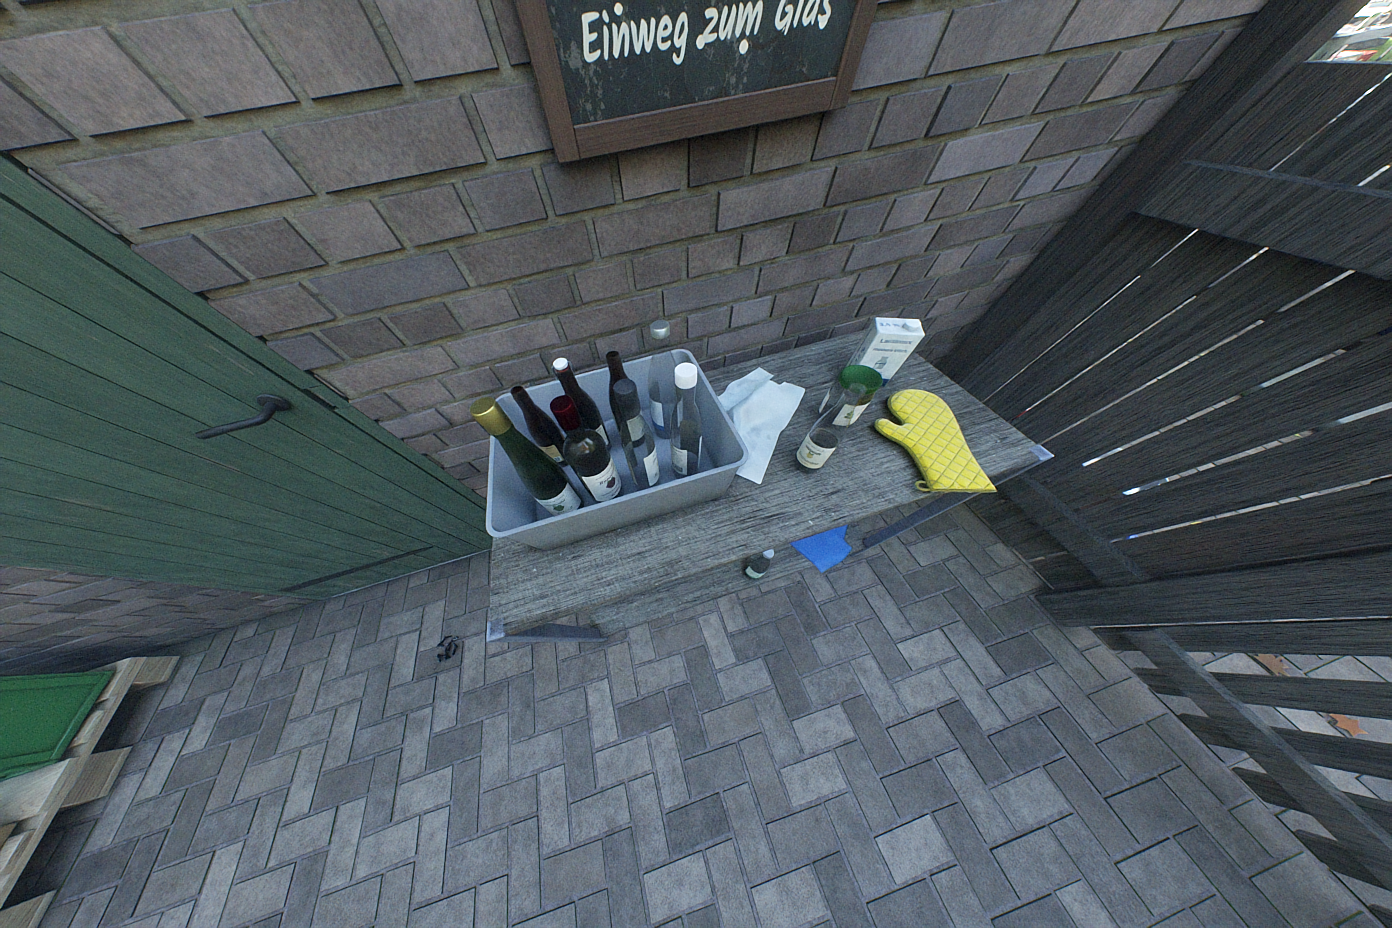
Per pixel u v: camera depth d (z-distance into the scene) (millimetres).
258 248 439
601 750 1043
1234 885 783
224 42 313
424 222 464
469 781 1028
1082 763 924
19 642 1036
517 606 548
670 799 961
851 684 1081
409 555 1307
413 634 1308
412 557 1335
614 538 604
